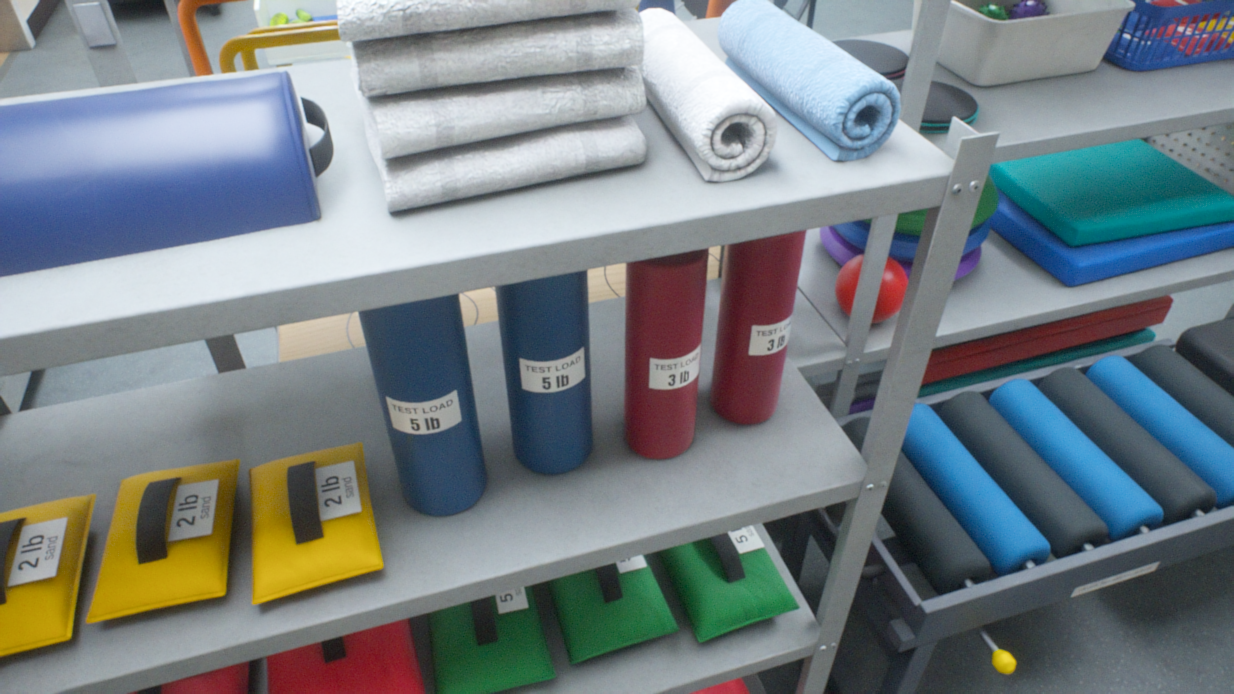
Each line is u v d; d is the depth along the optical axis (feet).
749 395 3.073
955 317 5.182
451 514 2.845
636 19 1.970
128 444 3.113
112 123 1.879
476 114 1.951
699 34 2.986
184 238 1.925
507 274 1.964
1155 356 5.015
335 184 2.153
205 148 1.899
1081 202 5.545
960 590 3.868
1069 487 4.254
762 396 3.085
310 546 2.579
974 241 5.249
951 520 4.069
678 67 2.234
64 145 1.837
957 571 3.865
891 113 2.206
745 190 2.122
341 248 1.922
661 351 2.705
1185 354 5.256
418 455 2.644
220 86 2.009
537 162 2.068
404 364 2.397
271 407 3.263
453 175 2.003
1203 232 5.566
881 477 2.989
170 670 2.466
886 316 4.959
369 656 3.317
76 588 2.542
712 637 3.687
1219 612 5.511
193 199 1.896
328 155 2.079
